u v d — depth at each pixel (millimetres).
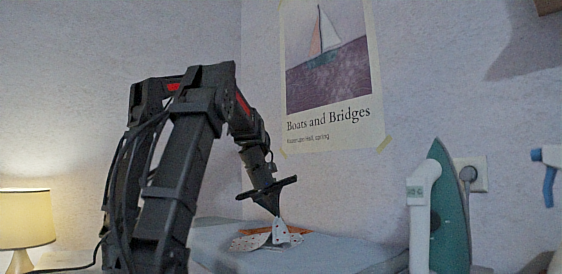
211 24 1453
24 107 903
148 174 333
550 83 447
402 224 714
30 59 928
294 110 1125
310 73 1058
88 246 984
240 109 565
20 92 898
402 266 533
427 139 675
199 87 483
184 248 320
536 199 459
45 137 941
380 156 790
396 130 752
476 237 551
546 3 411
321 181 980
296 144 1103
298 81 1115
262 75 1341
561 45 430
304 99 1078
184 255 314
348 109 898
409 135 718
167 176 339
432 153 455
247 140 690
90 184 1026
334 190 928
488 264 521
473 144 578
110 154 1091
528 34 480
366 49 846
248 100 1438
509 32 512
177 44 1328
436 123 657
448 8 630
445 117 638
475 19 574
